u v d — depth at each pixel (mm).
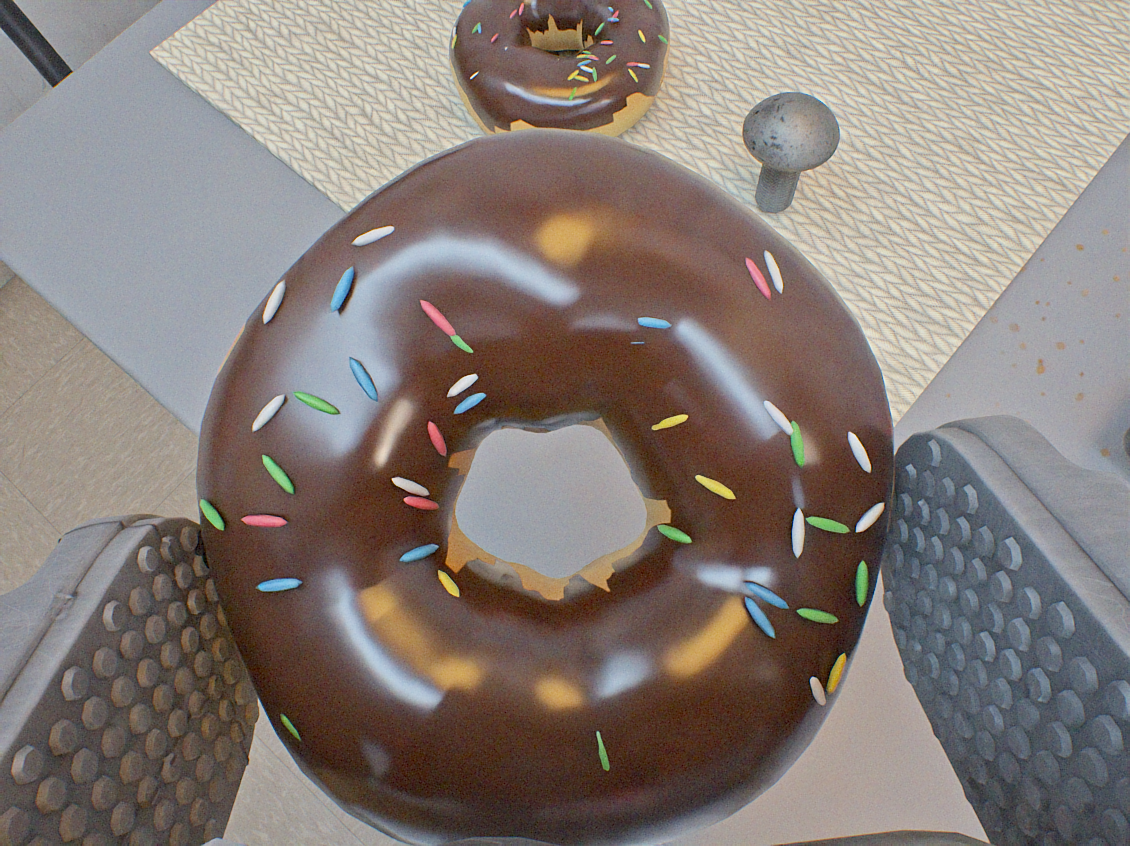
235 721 100
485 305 82
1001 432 82
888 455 91
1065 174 287
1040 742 71
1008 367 265
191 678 90
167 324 296
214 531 88
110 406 1132
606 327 83
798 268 88
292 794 918
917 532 93
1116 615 61
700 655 86
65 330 1187
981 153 293
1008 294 275
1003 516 74
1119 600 62
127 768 76
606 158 85
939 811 217
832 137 250
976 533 78
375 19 343
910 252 280
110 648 76
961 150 295
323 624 85
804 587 87
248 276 301
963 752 87
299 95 329
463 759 84
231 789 97
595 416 92
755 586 85
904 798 219
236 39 345
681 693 85
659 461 90
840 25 322
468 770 84
